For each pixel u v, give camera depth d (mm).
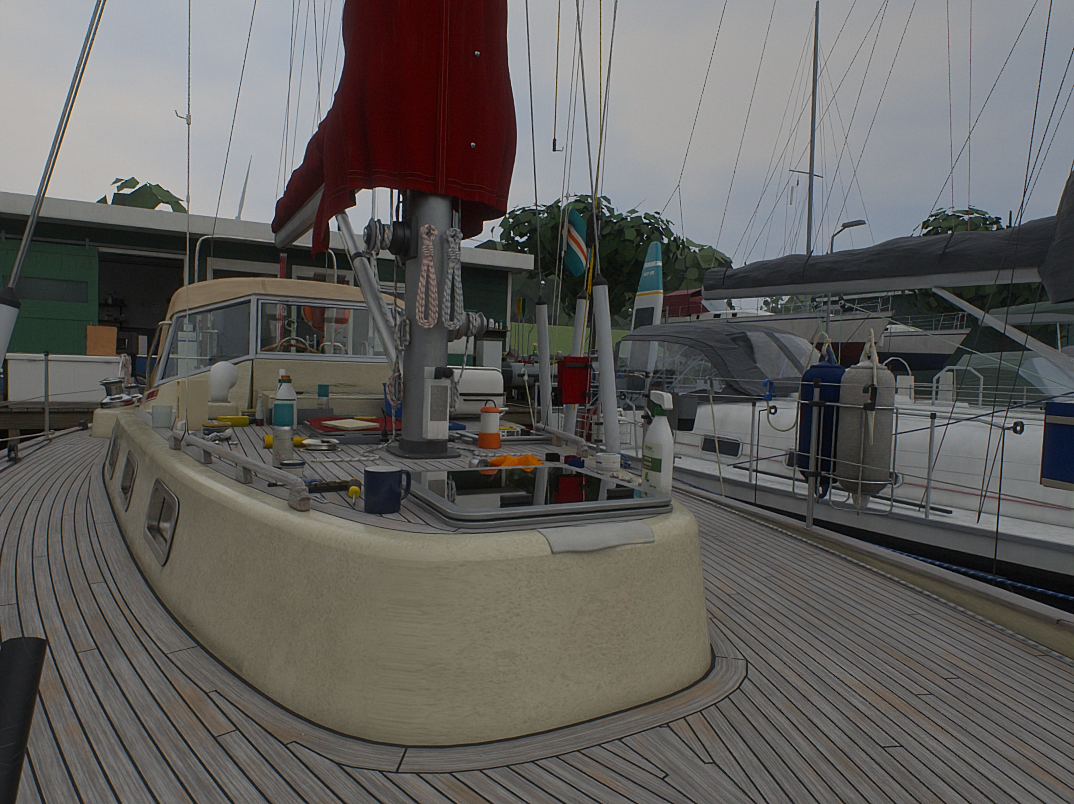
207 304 4091
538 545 1254
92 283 10201
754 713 1289
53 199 9460
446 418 2255
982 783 1089
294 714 1227
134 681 1330
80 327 10166
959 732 1245
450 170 2246
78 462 3918
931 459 3833
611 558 1305
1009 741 1220
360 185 2191
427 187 2214
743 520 2983
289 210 5120
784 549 2510
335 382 3991
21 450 4305
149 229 10236
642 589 1335
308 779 1039
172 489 1912
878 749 1178
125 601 1756
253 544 1433
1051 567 3301
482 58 2275
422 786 1032
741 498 5038
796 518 4588
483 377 3737
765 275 6991
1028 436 4064
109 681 1326
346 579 1226
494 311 13285
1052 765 1148
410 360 2310
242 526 1483
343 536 1258
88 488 3185
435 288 2222
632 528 1366
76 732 1145
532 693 1203
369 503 1412
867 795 1047
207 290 4298
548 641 1230
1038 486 3876
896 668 1511
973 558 3604
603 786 1047
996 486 4061
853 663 1530
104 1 2176
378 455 2289
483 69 2278
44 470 3620
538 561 1243
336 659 1206
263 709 1241
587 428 4749
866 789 1063
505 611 1204
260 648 1339
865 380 2486
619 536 1326
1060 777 1113
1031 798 1054
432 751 1126
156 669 1384
